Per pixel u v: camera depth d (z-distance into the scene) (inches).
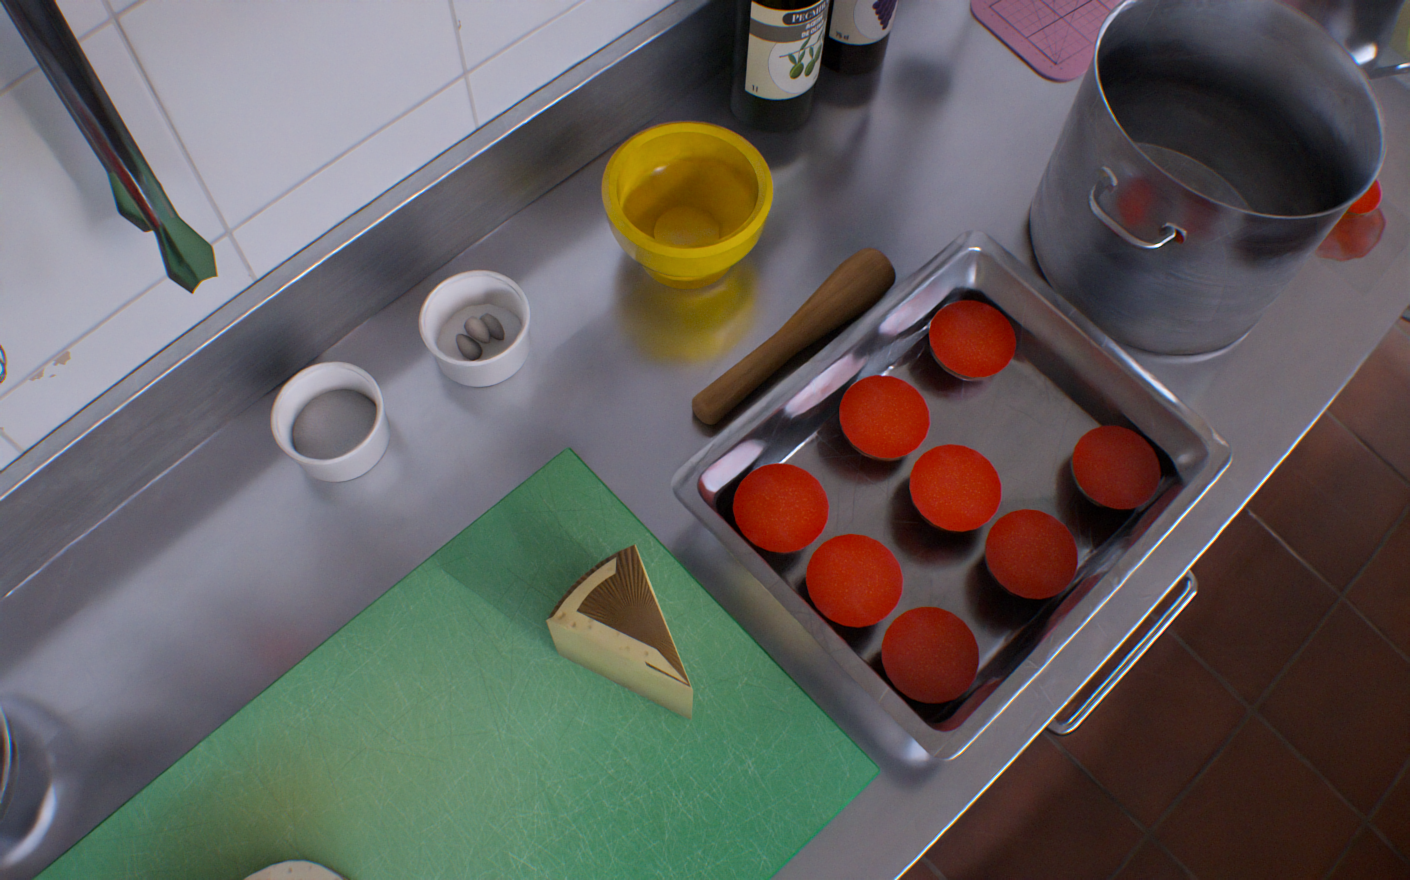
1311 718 65.00
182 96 25.89
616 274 37.26
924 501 32.78
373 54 29.49
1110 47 34.17
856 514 33.84
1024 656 29.61
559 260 37.45
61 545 32.68
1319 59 32.92
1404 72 38.24
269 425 34.77
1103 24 31.93
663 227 37.02
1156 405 32.96
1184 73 36.45
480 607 31.67
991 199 38.83
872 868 29.61
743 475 33.29
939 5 42.72
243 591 32.51
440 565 32.16
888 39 40.41
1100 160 31.90
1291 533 70.08
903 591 32.86
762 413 32.37
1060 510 33.99
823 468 34.45
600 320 36.52
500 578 32.04
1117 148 30.91
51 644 31.64
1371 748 64.17
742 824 29.32
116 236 27.37
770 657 31.25
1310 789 63.17
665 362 35.92
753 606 32.64
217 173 28.45
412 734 30.13
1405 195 39.56
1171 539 33.67
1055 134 40.14
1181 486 31.98
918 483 33.01
